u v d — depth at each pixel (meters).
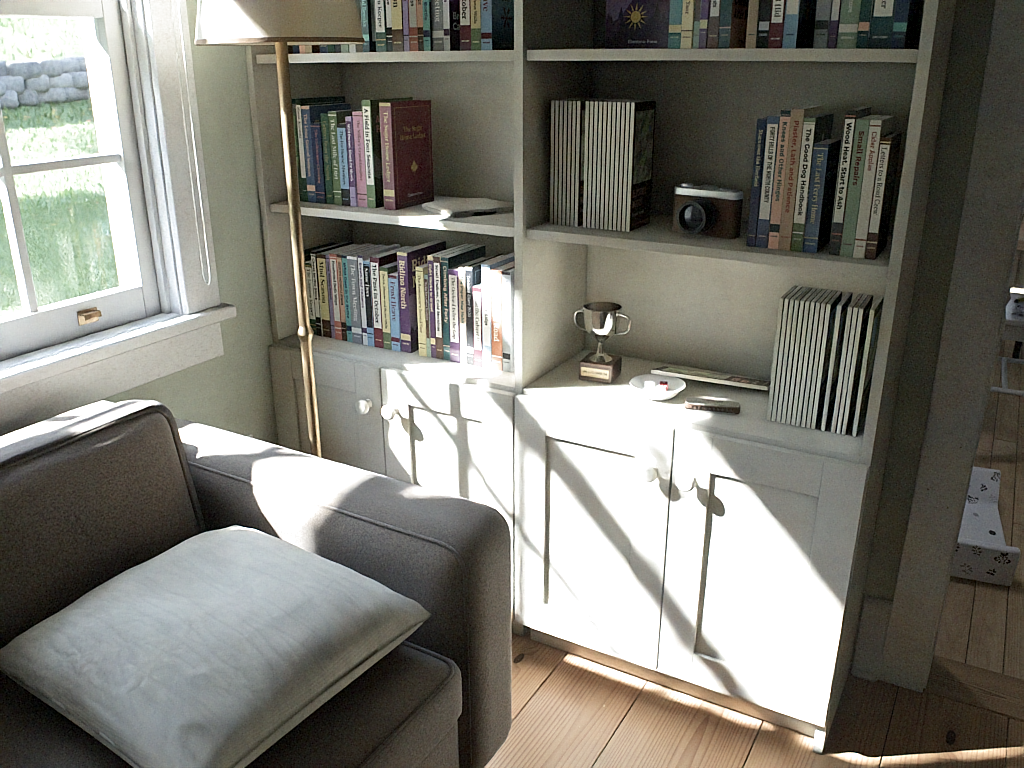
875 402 1.387
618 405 1.644
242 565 1.244
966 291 1.521
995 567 2.147
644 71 1.703
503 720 1.429
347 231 2.190
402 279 1.891
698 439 1.545
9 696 1.167
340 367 1.940
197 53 1.730
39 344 1.596
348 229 2.192
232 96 1.827
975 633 1.981
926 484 1.660
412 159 1.862
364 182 1.864
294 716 1.059
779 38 1.344
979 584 2.169
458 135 1.961
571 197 1.634
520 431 1.740
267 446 1.547
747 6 1.432
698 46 1.408
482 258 1.914
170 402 1.827
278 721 1.037
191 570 1.240
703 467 1.557
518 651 1.942
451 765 1.336
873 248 1.368
